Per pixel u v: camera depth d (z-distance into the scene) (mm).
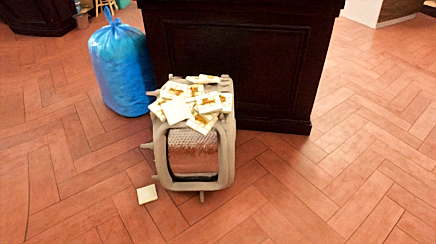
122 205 1157
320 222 1102
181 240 1033
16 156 1376
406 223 1073
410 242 1009
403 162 1374
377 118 1703
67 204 1135
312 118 1698
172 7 1173
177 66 1387
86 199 1168
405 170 1325
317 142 1513
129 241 1015
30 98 1865
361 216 1115
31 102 1821
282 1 1085
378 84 2074
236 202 1185
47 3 2748
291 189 1245
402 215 1105
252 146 1480
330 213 1137
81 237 1009
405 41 2967
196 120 905
